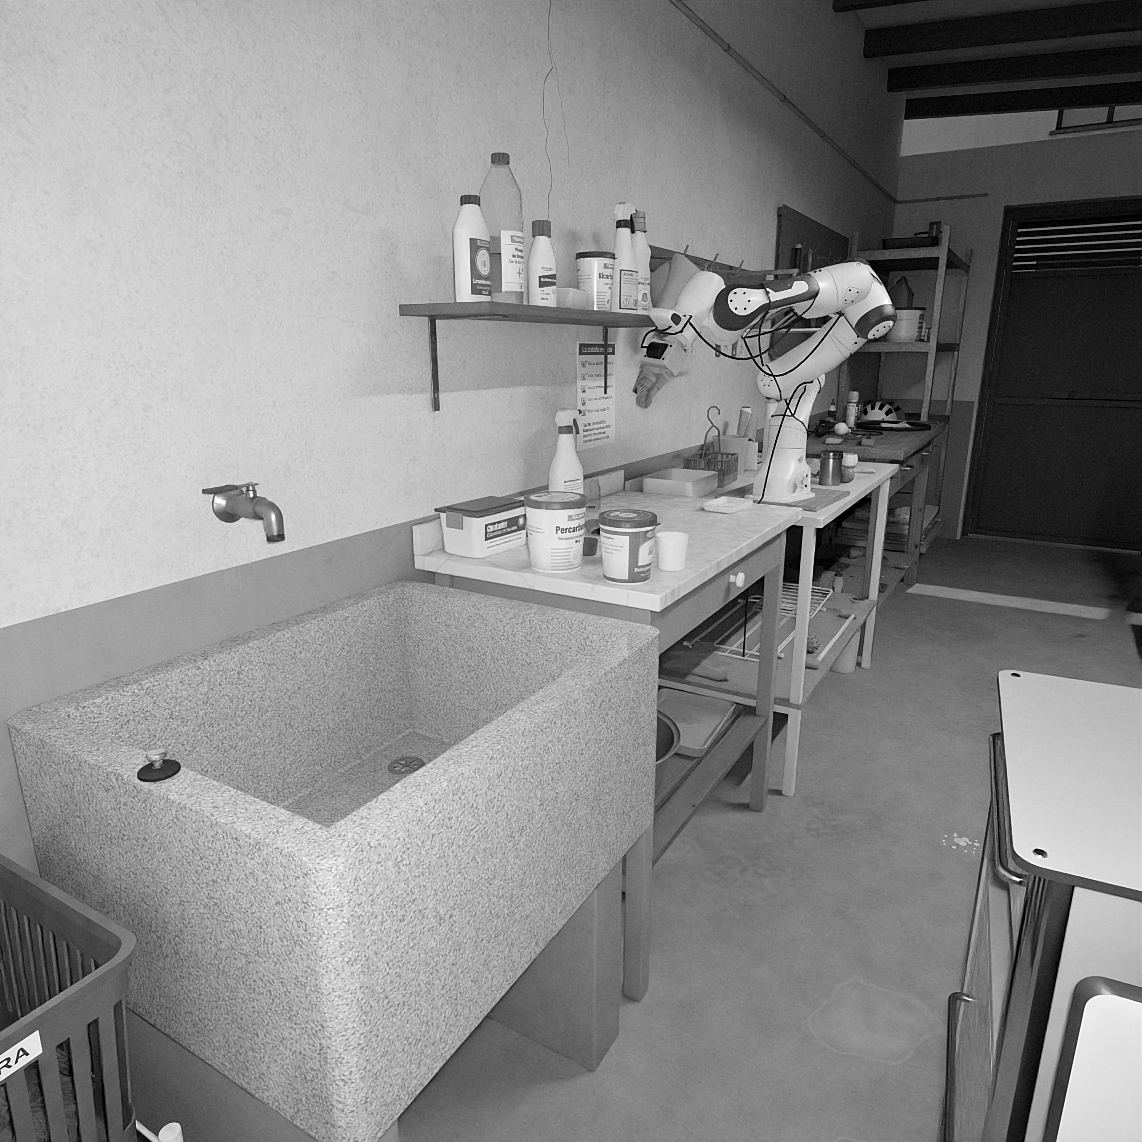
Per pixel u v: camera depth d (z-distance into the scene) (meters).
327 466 1.374
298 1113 0.818
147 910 0.885
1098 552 5.164
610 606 1.425
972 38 3.783
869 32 3.991
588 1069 1.453
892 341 4.420
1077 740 0.843
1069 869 0.634
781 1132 1.336
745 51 2.712
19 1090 0.704
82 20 0.953
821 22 3.380
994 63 4.291
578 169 1.924
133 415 1.071
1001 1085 0.708
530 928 1.030
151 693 1.095
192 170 1.095
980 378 5.223
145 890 0.876
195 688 1.154
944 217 5.114
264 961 0.781
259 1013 0.810
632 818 1.277
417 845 0.800
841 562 4.159
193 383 1.139
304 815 1.297
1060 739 0.845
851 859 2.052
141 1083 1.058
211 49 1.095
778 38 2.966
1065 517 5.316
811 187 3.580
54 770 0.924
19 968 0.928
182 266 1.101
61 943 0.861
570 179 1.900
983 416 5.389
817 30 3.348
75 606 1.039
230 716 1.213
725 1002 1.602
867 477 2.749
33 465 0.973
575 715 1.057
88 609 1.054
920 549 4.639
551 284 1.623
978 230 5.037
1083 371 5.077
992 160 4.914
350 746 1.447
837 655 2.623
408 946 0.810
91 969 0.835
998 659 3.378
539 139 1.771
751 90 2.807
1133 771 0.781
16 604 0.978
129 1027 1.035
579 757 1.084
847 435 3.510
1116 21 3.507
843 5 3.456
